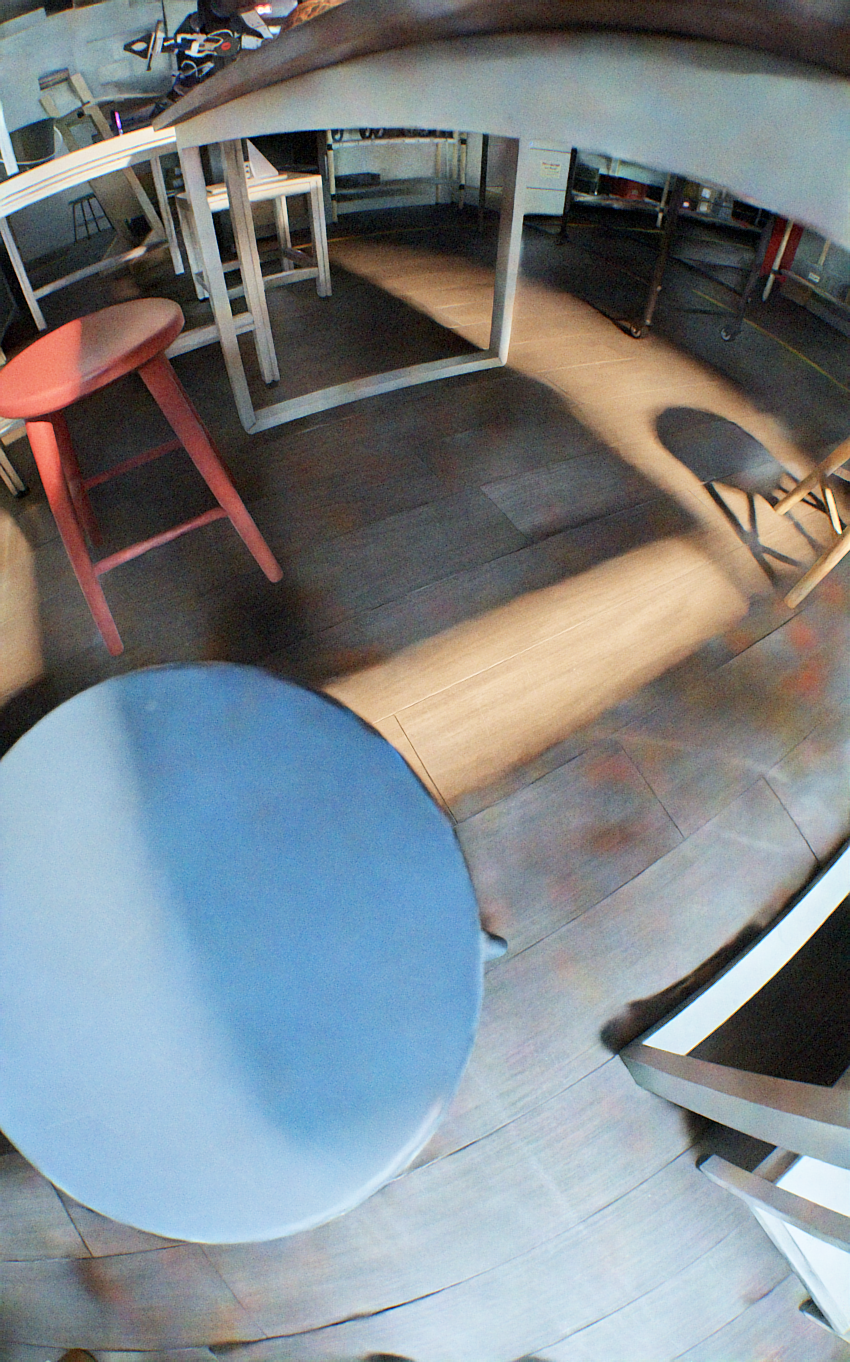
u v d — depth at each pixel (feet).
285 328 4.572
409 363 4.079
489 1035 1.797
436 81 0.406
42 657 2.633
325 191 6.127
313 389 3.877
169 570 2.914
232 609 2.761
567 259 6.110
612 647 2.641
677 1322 1.008
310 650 2.630
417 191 7.975
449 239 6.477
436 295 4.997
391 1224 1.402
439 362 3.915
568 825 2.204
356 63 0.471
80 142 7.694
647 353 4.414
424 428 3.555
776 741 2.377
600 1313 1.107
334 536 3.012
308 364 4.111
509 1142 1.578
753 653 2.636
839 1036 1.642
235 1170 0.497
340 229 6.991
